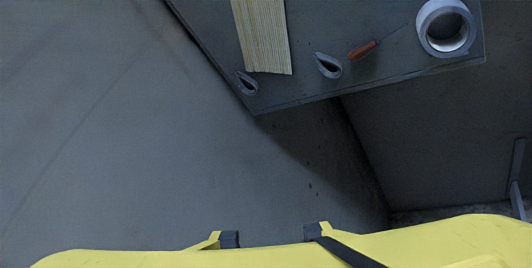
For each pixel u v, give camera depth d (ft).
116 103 1.614
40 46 1.231
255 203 2.622
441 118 4.941
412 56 1.809
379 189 7.040
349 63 2.005
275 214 2.867
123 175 1.579
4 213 0.977
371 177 6.475
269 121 3.075
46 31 1.263
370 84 2.090
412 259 0.263
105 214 1.431
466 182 6.095
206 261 0.311
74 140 1.353
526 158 4.957
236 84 2.461
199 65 2.300
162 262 0.309
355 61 1.978
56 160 1.250
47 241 1.124
